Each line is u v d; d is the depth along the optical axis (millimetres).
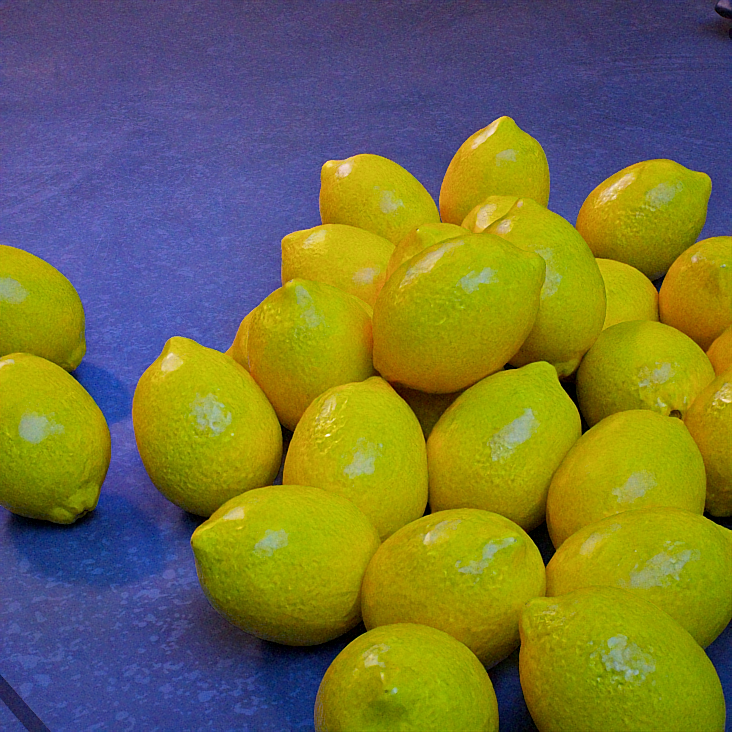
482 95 1184
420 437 668
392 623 579
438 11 1378
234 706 598
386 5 1400
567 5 1378
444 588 566
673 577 568
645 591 567
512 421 654
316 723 525
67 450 683
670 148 1076
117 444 767
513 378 668
